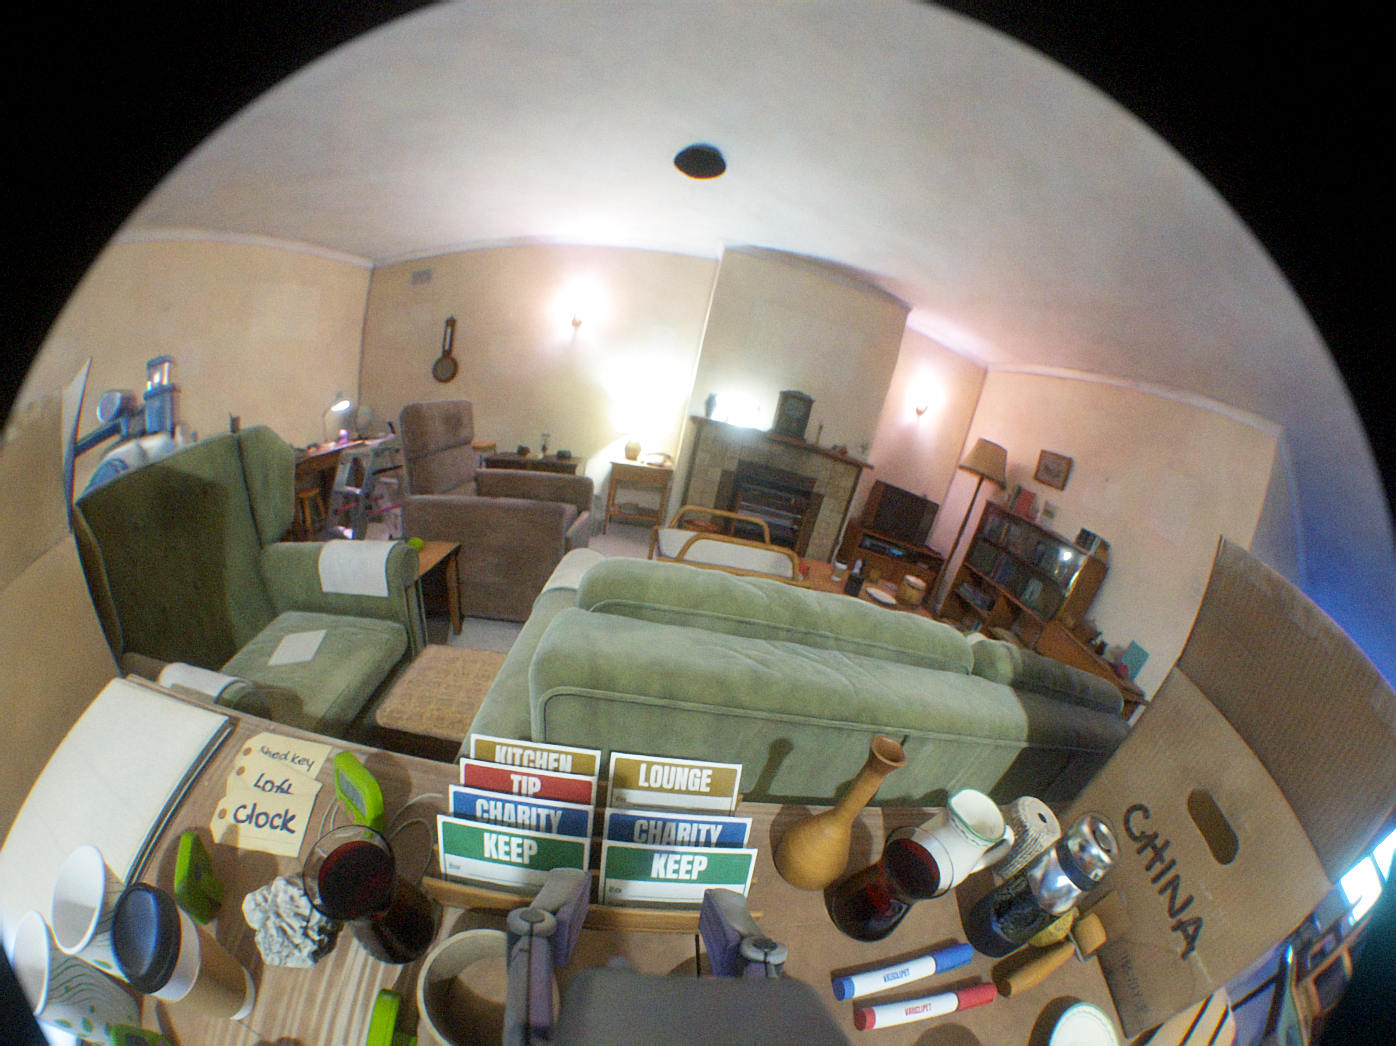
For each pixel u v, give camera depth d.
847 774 0.479
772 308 2.133
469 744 0.514
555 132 0.584
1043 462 2.017
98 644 0.169
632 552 2.897
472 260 1.854
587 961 0.228
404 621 1.013
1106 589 1.627
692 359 2.612
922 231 0.978
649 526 3.475
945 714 0.456
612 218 1.550
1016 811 0.316
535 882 0.238
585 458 2.956
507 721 0.545
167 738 0.198
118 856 0.092
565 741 0.433
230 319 0.709
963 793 0.287
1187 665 0.201
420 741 0.879
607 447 3.042
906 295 1.825
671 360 2.613
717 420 2.518
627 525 3.432
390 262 1.647
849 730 0.437
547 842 0.236
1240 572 0.117
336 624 0.895
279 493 0.750
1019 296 1.097
